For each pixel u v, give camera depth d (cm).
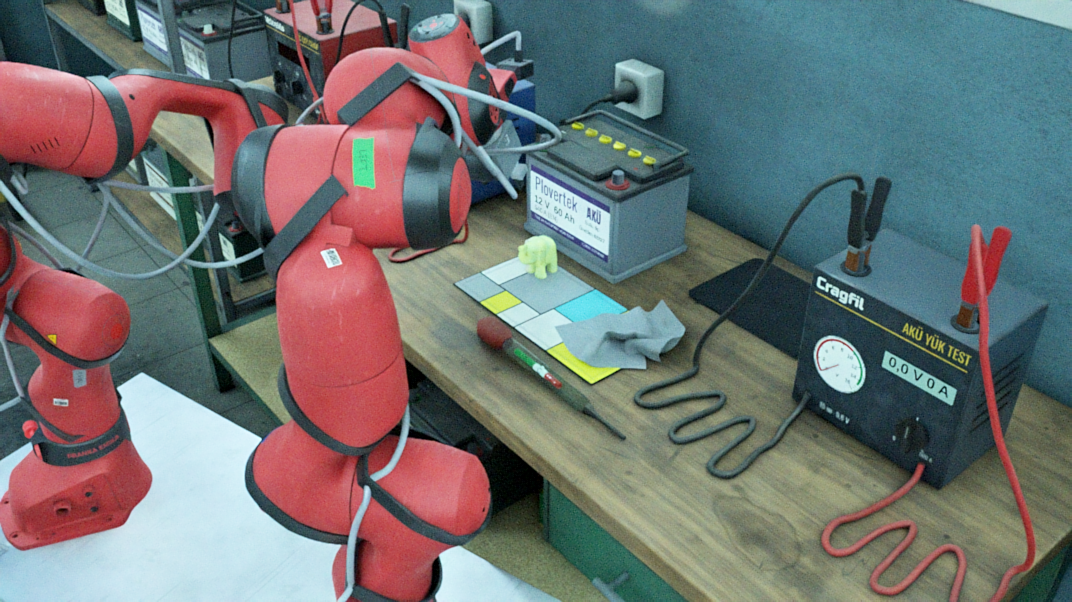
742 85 167.3
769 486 126.4
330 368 87.5
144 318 299.2
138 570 138.1
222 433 162.2
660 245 169.5
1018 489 109.2
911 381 121.6
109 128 110.8
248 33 254.2
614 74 191.8
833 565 115.5
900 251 130.5
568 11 195.8
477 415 142.2
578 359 148.3
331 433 92.6
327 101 93.7
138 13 282.8
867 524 120.8
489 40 218.2
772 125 165.3
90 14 318.8
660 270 169.5
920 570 113.6
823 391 134.3
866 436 130.9
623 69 182.4
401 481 99.2
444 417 205.4
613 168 161.9
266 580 136.7
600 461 130.6
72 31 309.7
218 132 131.0
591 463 130.3
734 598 111.7
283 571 138.1
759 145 169.1
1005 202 136.8
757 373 145.8
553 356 149.0
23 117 103.9
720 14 165.5
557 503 139.1
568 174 164.5
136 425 163.9
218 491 151.1
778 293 162.5
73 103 107.5
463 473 100.1
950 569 114.7
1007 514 121.8
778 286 164.3
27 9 367.2
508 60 149.1
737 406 139.6
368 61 92.4
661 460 130.6
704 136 178.7
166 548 141.5
